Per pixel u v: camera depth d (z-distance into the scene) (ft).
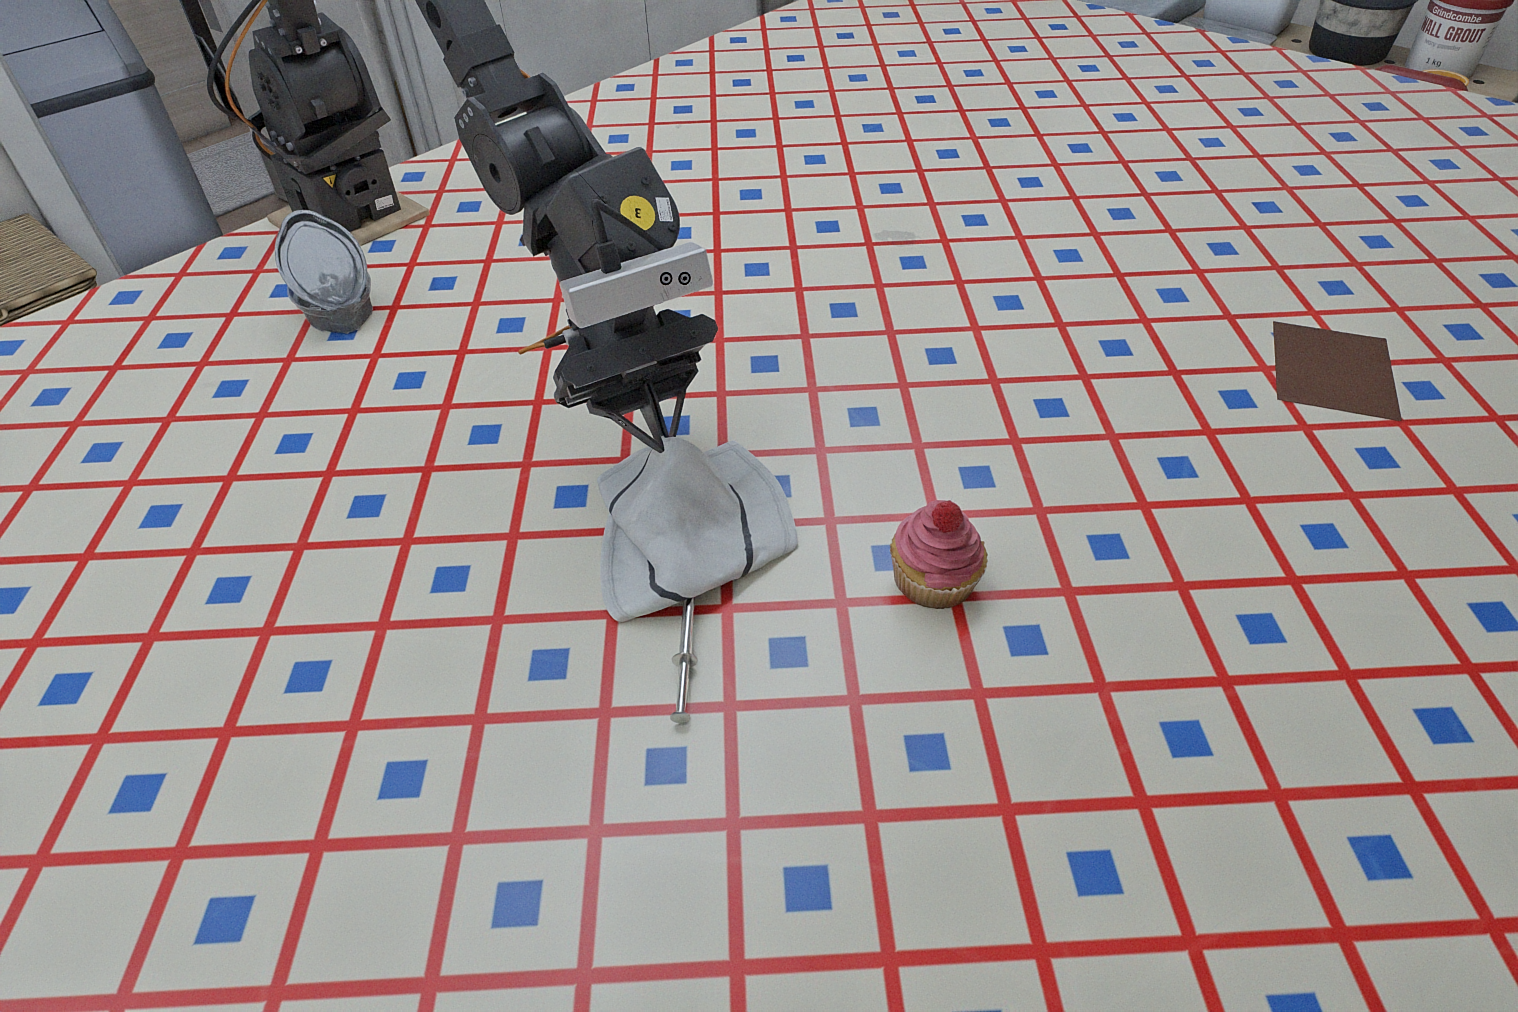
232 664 2.097
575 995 1.602
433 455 2.565
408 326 2.994
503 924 1.688
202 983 1.630
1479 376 2.696
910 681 2.025
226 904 1.724
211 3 8.510
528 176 2.173
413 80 7.533
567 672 2.062
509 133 2.157
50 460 2.588
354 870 1.763
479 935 1.675
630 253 2.020
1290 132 3.799
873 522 2.353
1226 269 3.113
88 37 6.827
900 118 3.974
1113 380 2.722
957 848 1.766
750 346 2.878
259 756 1.935
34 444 2.636
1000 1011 1.570
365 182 3.312
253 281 3.201
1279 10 5.716
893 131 3.890
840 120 3.975
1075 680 2.017
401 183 3.672
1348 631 2.089
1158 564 2.237
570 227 2.076
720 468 2.497
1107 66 4.306
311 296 2.891
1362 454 2.483
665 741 1.937
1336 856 1.738
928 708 1.977
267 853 1.790
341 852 1.788
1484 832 1.763
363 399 2.742
